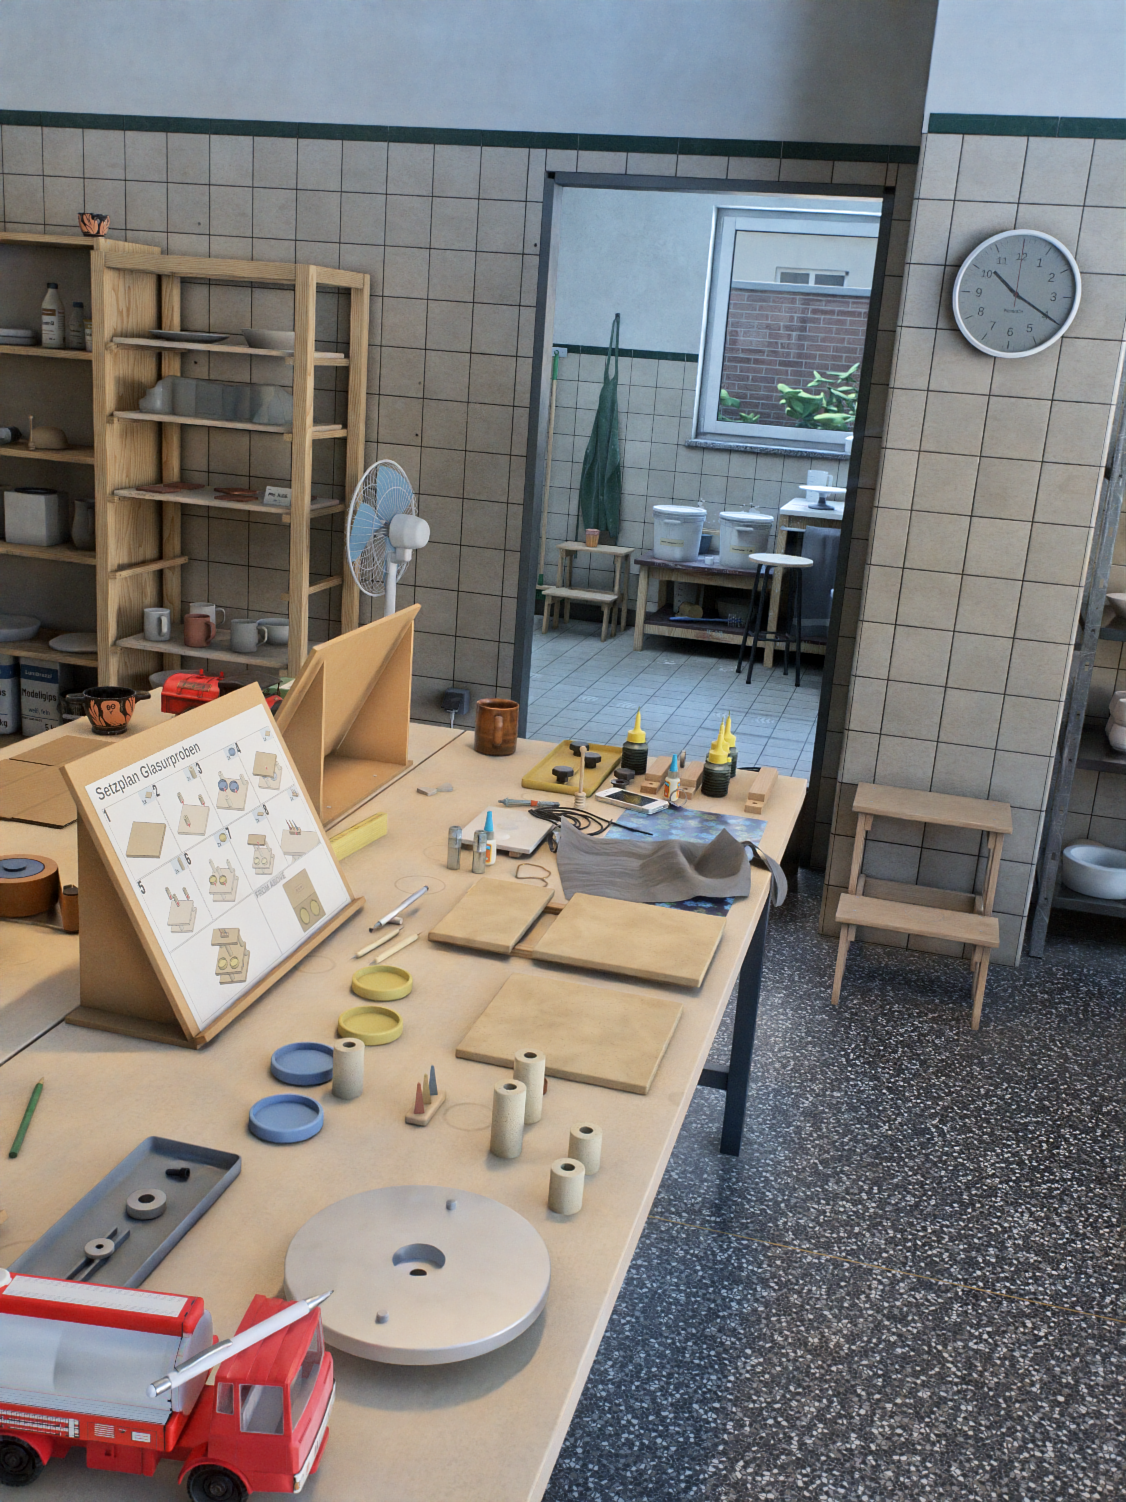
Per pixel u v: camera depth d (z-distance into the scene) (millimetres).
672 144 4236
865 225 7747
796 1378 2327
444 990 1777
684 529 7633
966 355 3638
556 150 4330
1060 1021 3689
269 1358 965
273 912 1808
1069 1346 2454
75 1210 1270
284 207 4593
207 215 4667
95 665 4750
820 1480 2120
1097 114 3433
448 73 4358
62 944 1827
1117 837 4386
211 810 1761
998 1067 3419
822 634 7464
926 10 3980
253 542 4907
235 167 4604
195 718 1798
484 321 4513
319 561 4859
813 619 7428
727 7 4110
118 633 4783
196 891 1678
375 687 2634
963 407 3670
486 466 4625
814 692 7149
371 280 4576
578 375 8223
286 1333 991
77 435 4954
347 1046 1518
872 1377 2342
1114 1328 2510
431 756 2773
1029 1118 3195
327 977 1789
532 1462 1042
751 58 4126
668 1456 2143
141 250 4606
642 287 8008
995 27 3445
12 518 4802
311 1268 1173
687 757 5836
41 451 4642
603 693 6806
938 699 3865
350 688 2525
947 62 3490
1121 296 3514
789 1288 2549
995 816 3729
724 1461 2142
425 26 4343
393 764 2658
